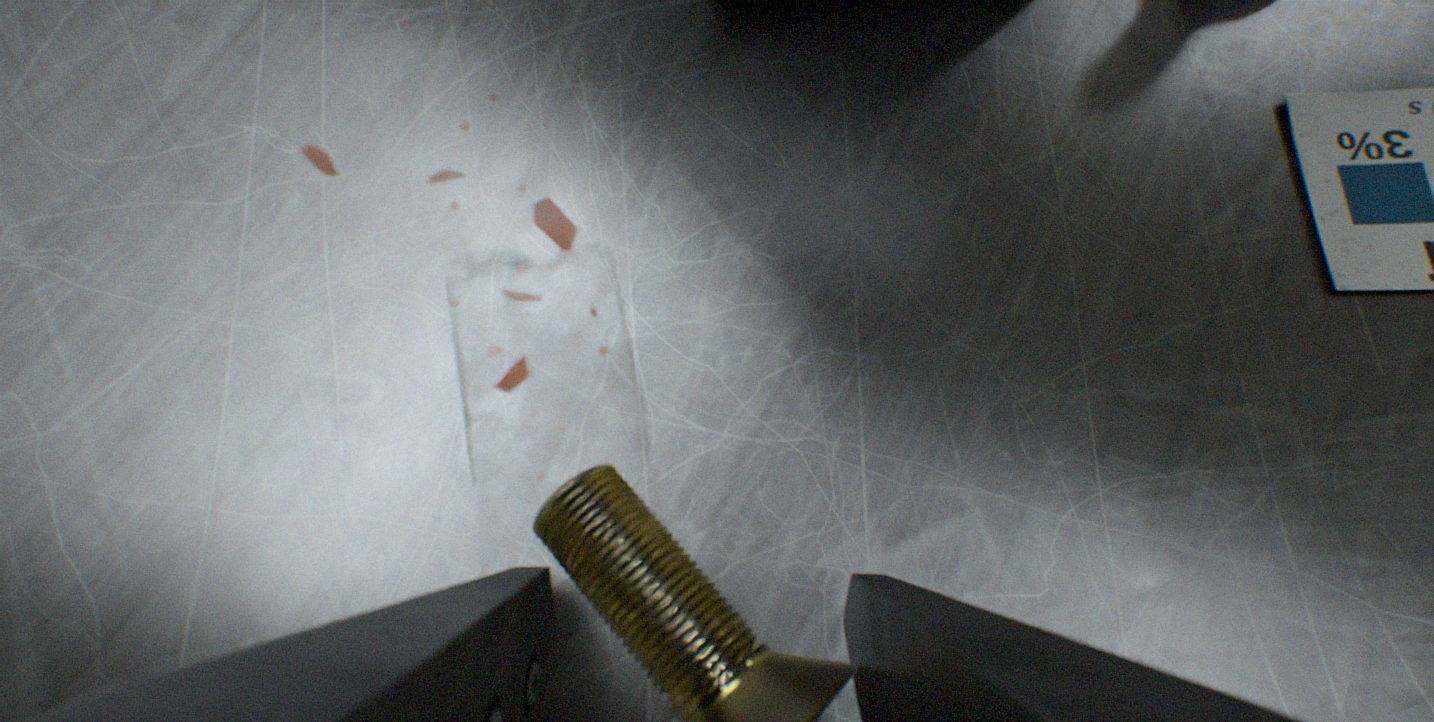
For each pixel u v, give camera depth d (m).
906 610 0.089
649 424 0.135
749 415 0.137
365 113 0.147
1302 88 0.171
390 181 0.143
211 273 0.135
